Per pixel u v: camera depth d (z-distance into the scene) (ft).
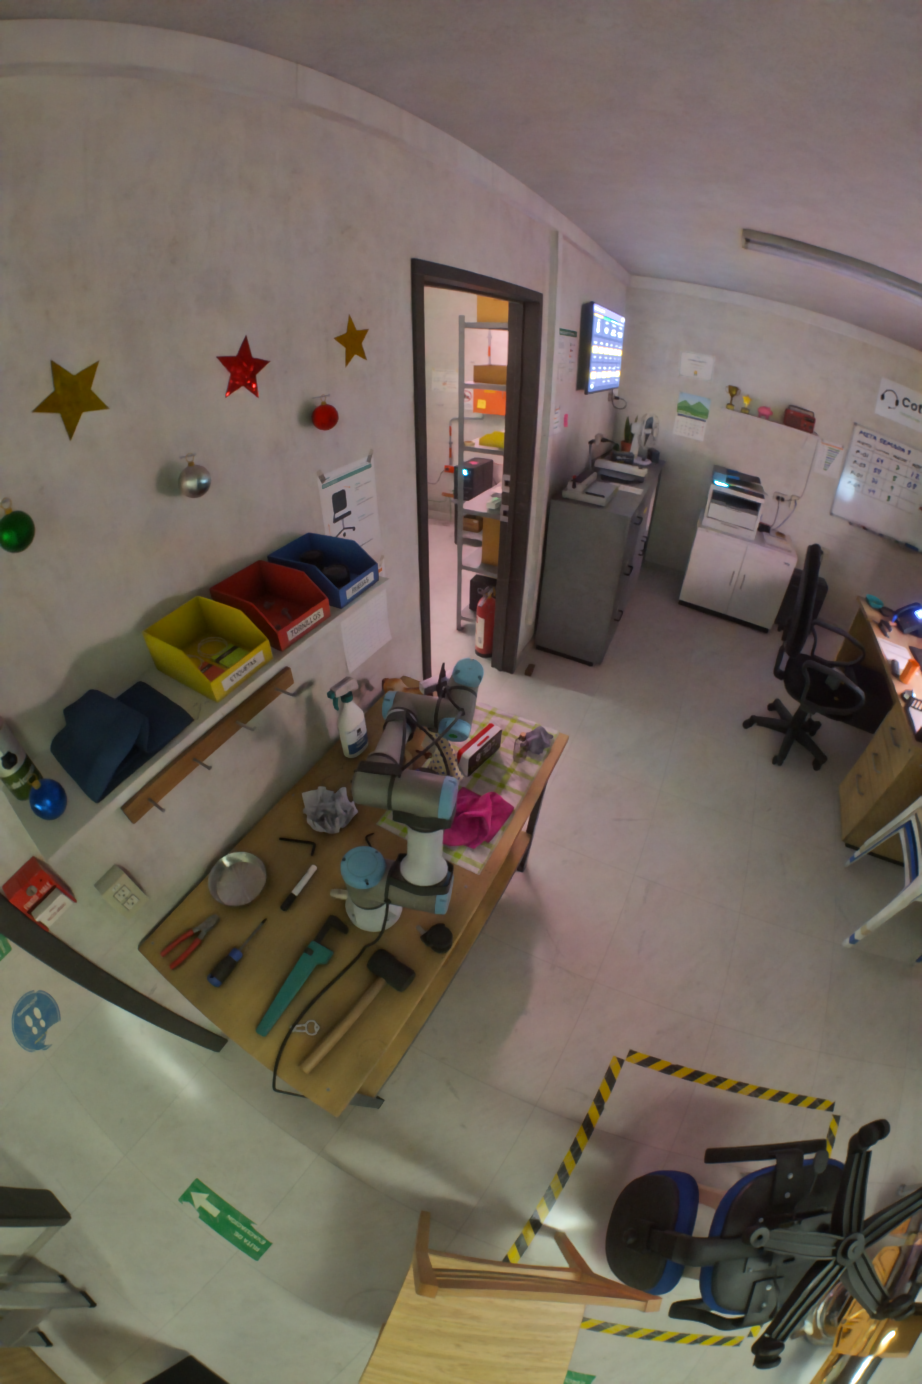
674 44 0.810
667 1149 3.269
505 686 9.382
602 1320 1.666
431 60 1.335
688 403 10.229
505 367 7.144
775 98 0.969
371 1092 3.505
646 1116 3.636
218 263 1.907
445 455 14.769
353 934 3.186
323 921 3.257
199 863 3.475
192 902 3.290
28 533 1.576
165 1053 4.105
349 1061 2.458
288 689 3.909
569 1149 3.454
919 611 6.597
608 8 0.641
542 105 1.880
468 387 7.510
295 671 3.919
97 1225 2.071
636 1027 4.516
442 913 2.855
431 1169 3.354
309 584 2.950
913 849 4.212
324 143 1.889
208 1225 2.508
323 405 2.975
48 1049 3.719
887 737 5.567
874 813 5.431
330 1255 2.457
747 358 8.716
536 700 9.060
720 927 5.396
